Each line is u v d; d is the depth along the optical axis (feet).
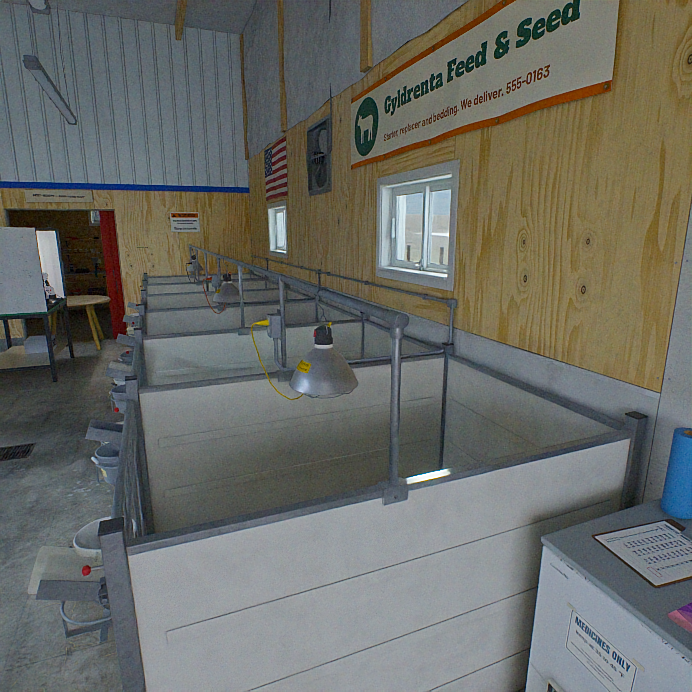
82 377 19.298
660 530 4.686
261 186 23.498
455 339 9.192
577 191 6.258
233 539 3.908
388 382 8.869
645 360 5.584
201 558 3.836
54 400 16.654
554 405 6.771
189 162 24.919
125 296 25.164
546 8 6.370
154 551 3.670
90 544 6.928
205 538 3.791
